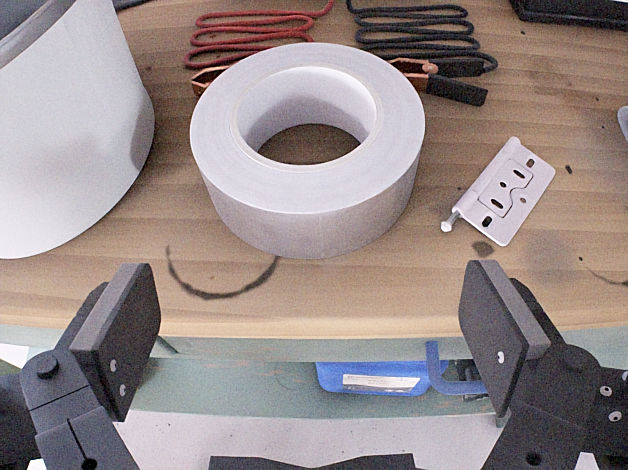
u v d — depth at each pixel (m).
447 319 0.238
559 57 0.345
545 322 0.098
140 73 0.350
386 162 0.229
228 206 0.237
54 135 0.214
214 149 0.238
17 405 0.073
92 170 0.250
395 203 0.246
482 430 0.960
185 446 0.967
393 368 0.653
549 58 0.344
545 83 0.328
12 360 1.072
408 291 0.247
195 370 0.851
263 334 0.259
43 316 0.250
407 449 0.950
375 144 0.234
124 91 0.258
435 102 0.318
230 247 0.265
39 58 0.183
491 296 0.103
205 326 0.249
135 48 0.369
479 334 0.110
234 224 0.253
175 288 0.252
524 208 0.268
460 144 0.298
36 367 0.074
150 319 0.116
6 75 0.172
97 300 0.105
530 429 0.060
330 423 0.988
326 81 0.275
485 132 0.303
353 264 0.256
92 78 0.222
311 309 0.244
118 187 0.276
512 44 0.353
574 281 0.244
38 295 0.252
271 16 0.381
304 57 0.273
